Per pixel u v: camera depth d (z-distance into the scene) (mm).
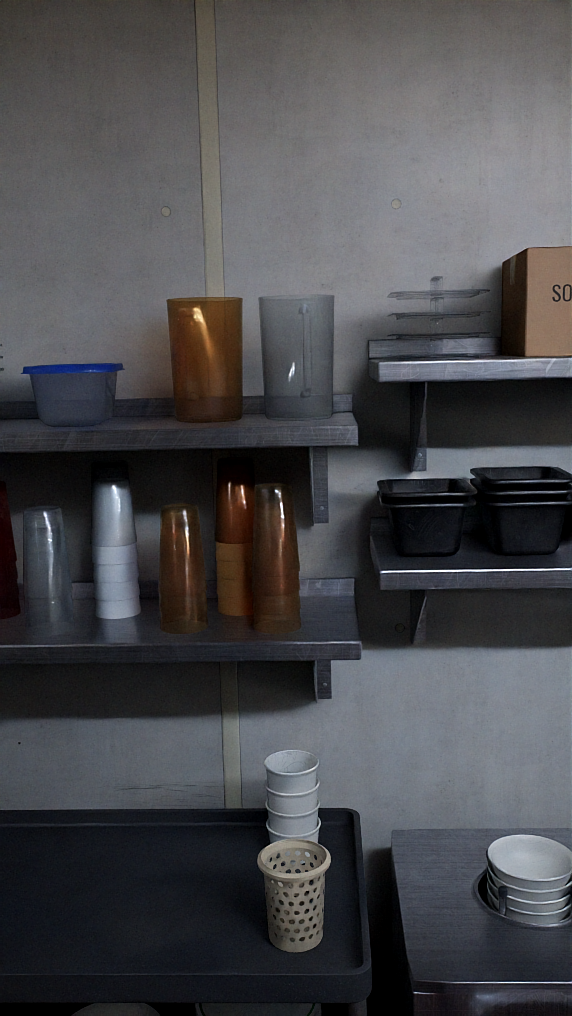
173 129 1735
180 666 1908
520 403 1797
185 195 1754
